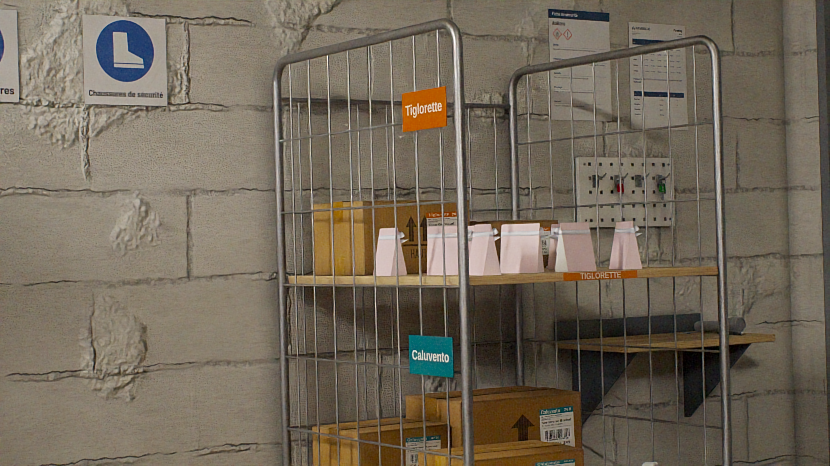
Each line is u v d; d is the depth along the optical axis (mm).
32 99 3490
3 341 3443
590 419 4324
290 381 3824
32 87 3490
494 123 4136
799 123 4710
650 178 4434
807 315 4697
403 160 4013
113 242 3585
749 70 4678
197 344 3693
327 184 3891
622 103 4410
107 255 3577
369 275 3583
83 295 3544
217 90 3735
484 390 3975
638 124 4438
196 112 3704
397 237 3473
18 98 3470
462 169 3145
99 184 3570
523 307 4209
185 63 3691
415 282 3322
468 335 3143
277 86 3780
